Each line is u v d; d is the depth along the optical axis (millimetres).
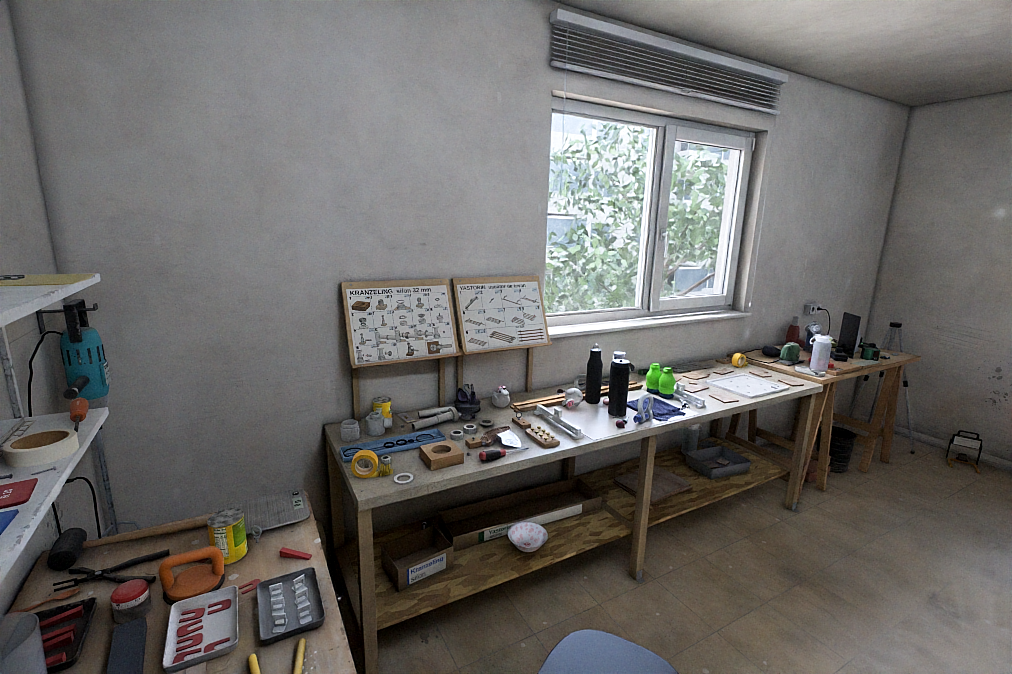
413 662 1779
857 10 2087
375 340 1886
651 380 2407
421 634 1900
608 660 1259
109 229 1510
